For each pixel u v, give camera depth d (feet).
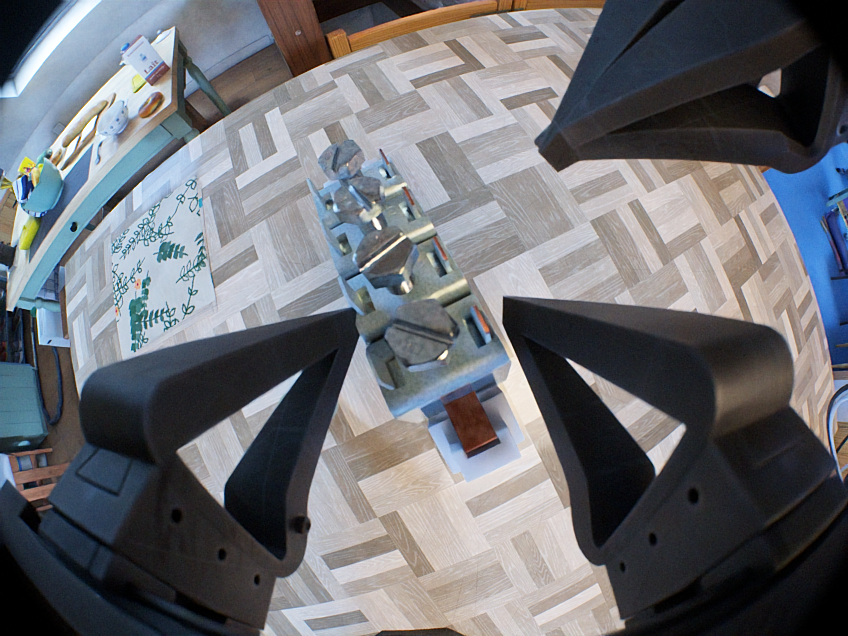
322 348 0.249
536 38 1.289
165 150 4.737
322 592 0.967
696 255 1.106
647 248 1.114
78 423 4.026
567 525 0.986
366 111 1.228
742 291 1.078
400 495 1.023
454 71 1.252
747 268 1.091
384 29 1.620
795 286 1.068
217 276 1.146
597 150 0.211
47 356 4.257
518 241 1.128
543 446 1.032
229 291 1.136
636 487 0.167
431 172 1.174
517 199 1.151
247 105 1.271
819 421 0.946
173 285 1.143
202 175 1.221
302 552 0.183
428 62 1.265
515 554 0.977
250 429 1.064
